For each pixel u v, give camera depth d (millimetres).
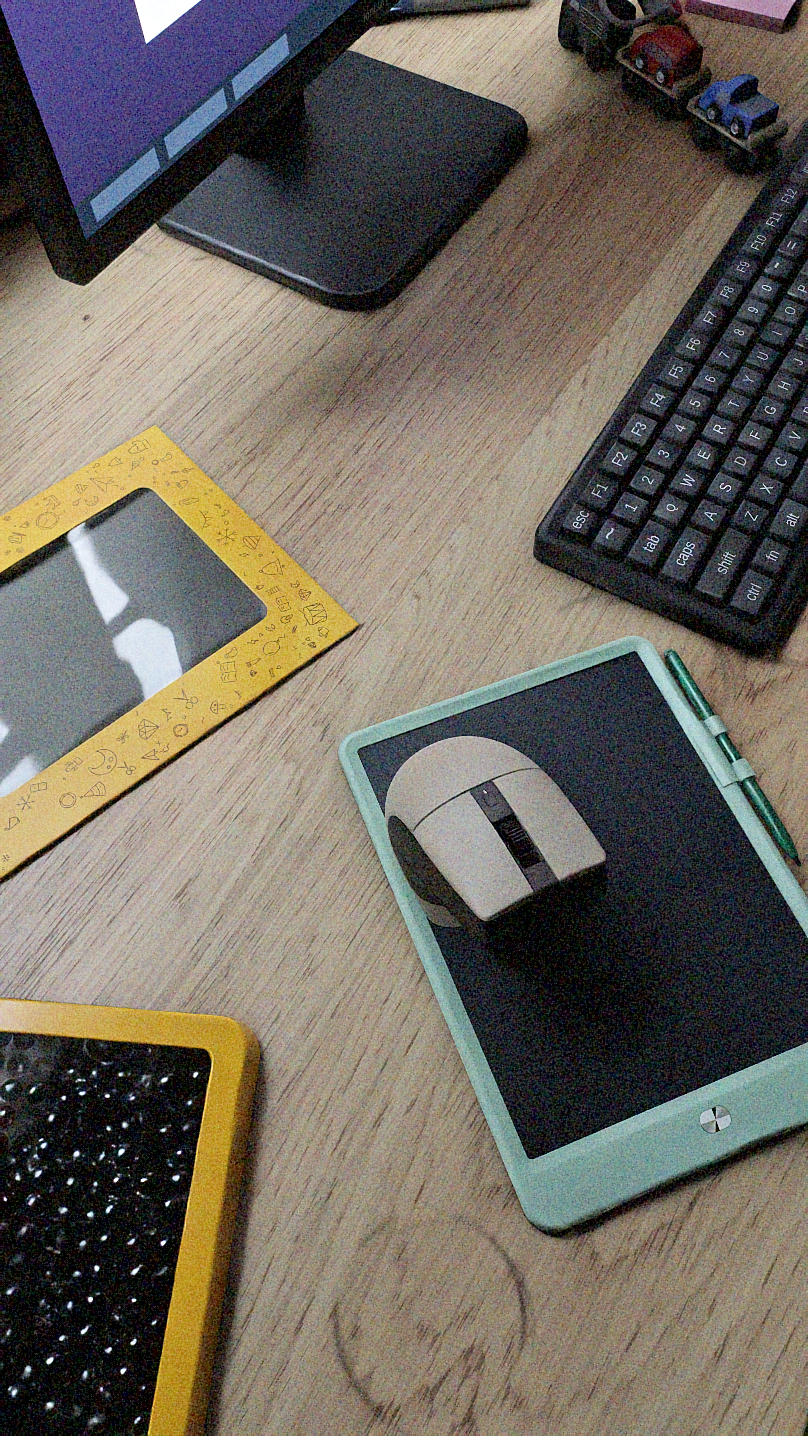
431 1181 451
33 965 499
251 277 723
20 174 514
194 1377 407
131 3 508
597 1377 417
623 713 551
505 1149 449
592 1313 427
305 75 631
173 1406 402
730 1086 460
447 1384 417
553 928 497
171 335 698
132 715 558
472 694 555
